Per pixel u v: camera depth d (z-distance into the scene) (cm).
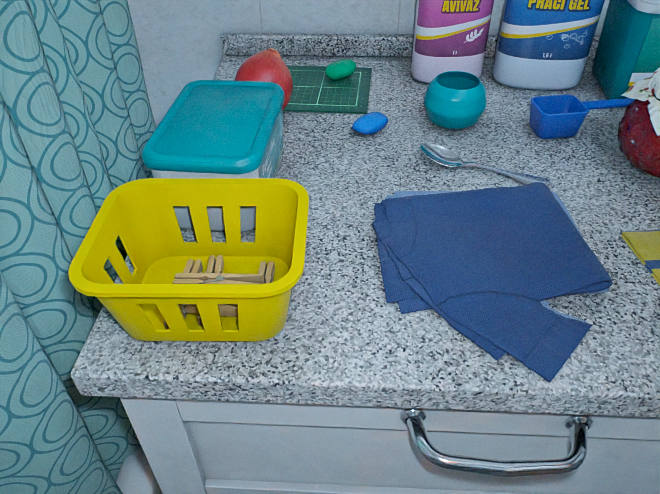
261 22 82.6
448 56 73.4
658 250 50.1
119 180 69.6
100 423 66.5
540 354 41.5
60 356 57.5
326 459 51.3
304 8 81.0
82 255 39.8
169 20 83.2
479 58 74.6
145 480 70.3
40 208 49.0
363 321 44.8
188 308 43.4
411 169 61.0
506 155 62.8
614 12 70.4
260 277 45.6
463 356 42.1
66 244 53.3
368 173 60.5
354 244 51.8
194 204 47.3
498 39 74.2
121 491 67.7
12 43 46.5
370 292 47.2
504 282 45.5
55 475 55.2
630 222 53.7
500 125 67.9
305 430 48.3
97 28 59.5
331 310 45.7
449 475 52.1
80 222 58.4
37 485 54.3
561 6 67.3
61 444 54.2
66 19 56.6
